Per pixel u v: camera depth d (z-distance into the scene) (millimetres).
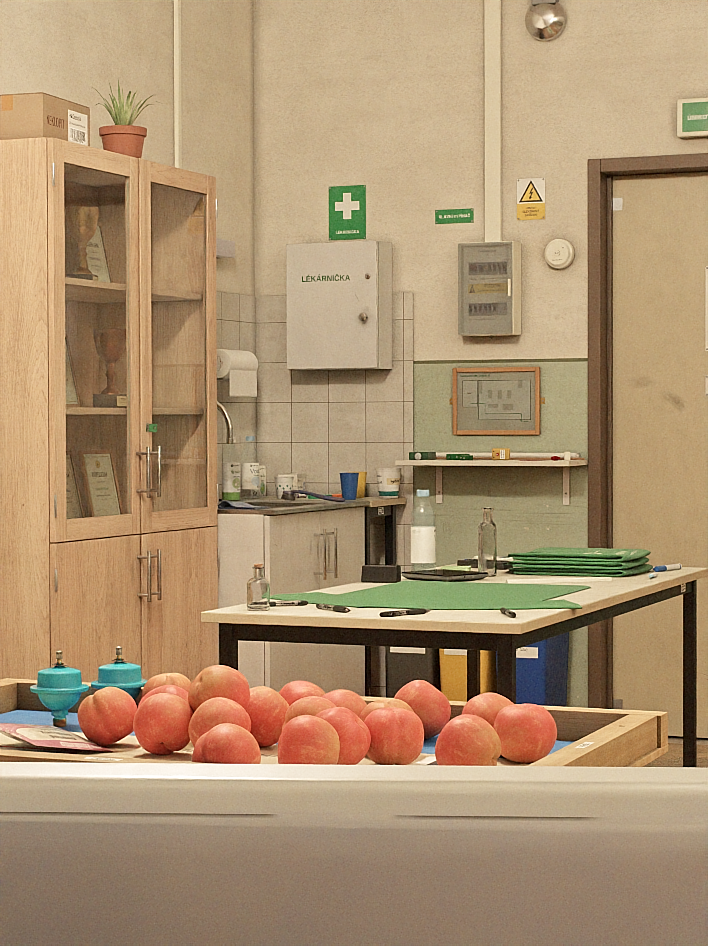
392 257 7651
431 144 7584
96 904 714
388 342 7615
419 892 705
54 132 5852
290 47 7788
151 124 7096
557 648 7238
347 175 7712
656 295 7392
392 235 7649
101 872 711
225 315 7617
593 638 7385
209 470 6533
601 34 7333
